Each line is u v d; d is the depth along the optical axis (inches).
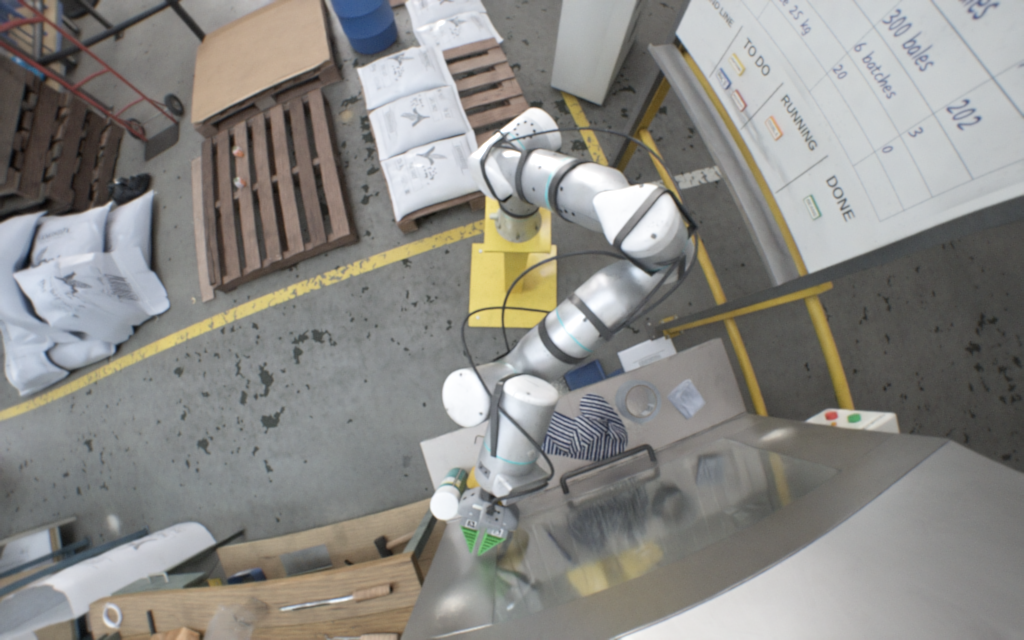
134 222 70.80
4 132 54.82
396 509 58.95
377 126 71.53
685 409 32.54
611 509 24.33
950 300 70.78
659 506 22.16
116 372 72.35
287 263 73.26
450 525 30.90
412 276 74.24
